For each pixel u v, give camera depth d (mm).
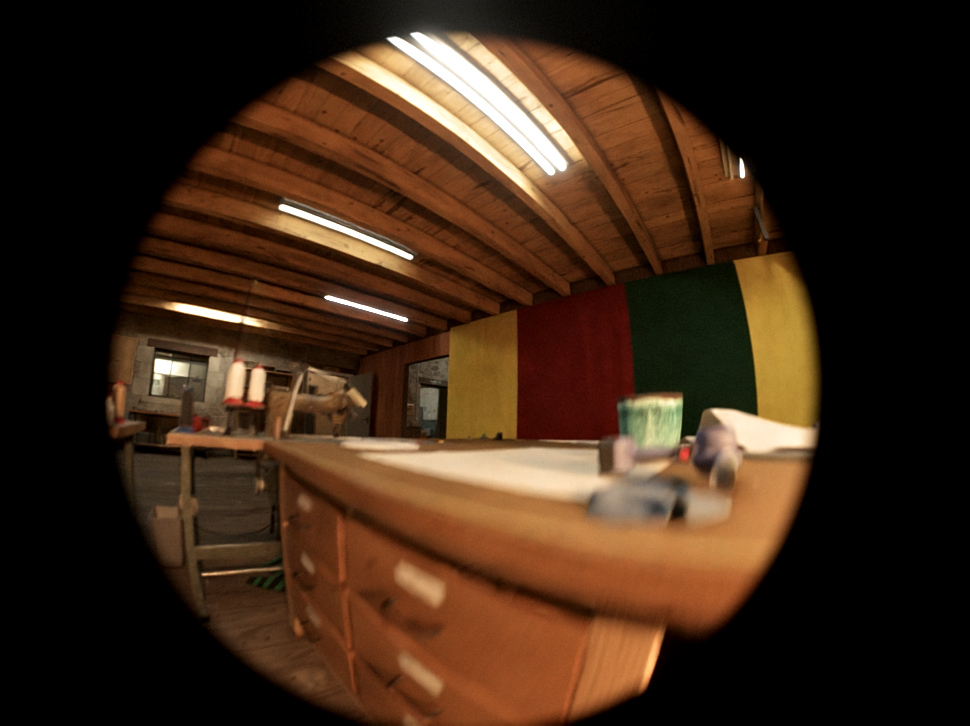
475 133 1673
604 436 3301
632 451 507
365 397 7005
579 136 1452
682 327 2794
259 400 1167
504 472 631
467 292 4227
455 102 1433
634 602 172
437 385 9805
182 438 842
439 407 10322
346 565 581
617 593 183
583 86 1212
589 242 2925
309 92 1232
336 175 2043
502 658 290
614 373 3329
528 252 3194
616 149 1665
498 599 311
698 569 147
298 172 1940
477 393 4772
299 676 670
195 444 876
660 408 686
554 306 3981
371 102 1395
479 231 2612
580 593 203
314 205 2142
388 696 441
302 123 1420
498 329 4631
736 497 287
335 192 2230
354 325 5530
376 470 592
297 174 1960
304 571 790
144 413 4085
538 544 237
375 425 6955
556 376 3846
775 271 2041
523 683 262
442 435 10098
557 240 2960
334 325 5317
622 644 205
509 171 1912
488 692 290
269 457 1261
